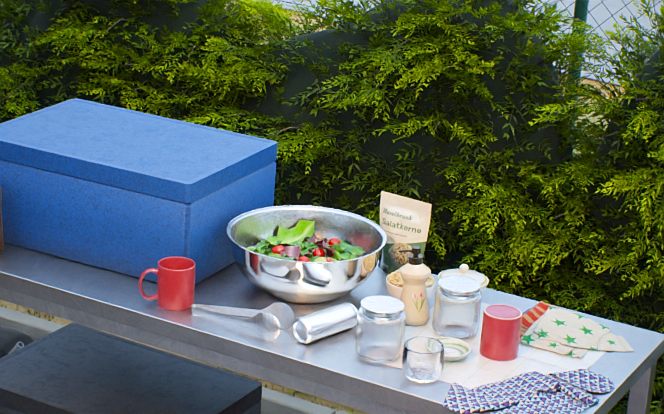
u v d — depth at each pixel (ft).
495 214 14.944
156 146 11.919
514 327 10.512
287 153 15.706
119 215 11.474
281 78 15.660
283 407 14.970
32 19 17.177
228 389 12.396
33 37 17.039
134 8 16.417
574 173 13.985
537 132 14.661
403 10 15.119
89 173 11.493
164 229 11.317
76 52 16.169
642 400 11.240
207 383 12.476
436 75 14.465
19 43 17.344
